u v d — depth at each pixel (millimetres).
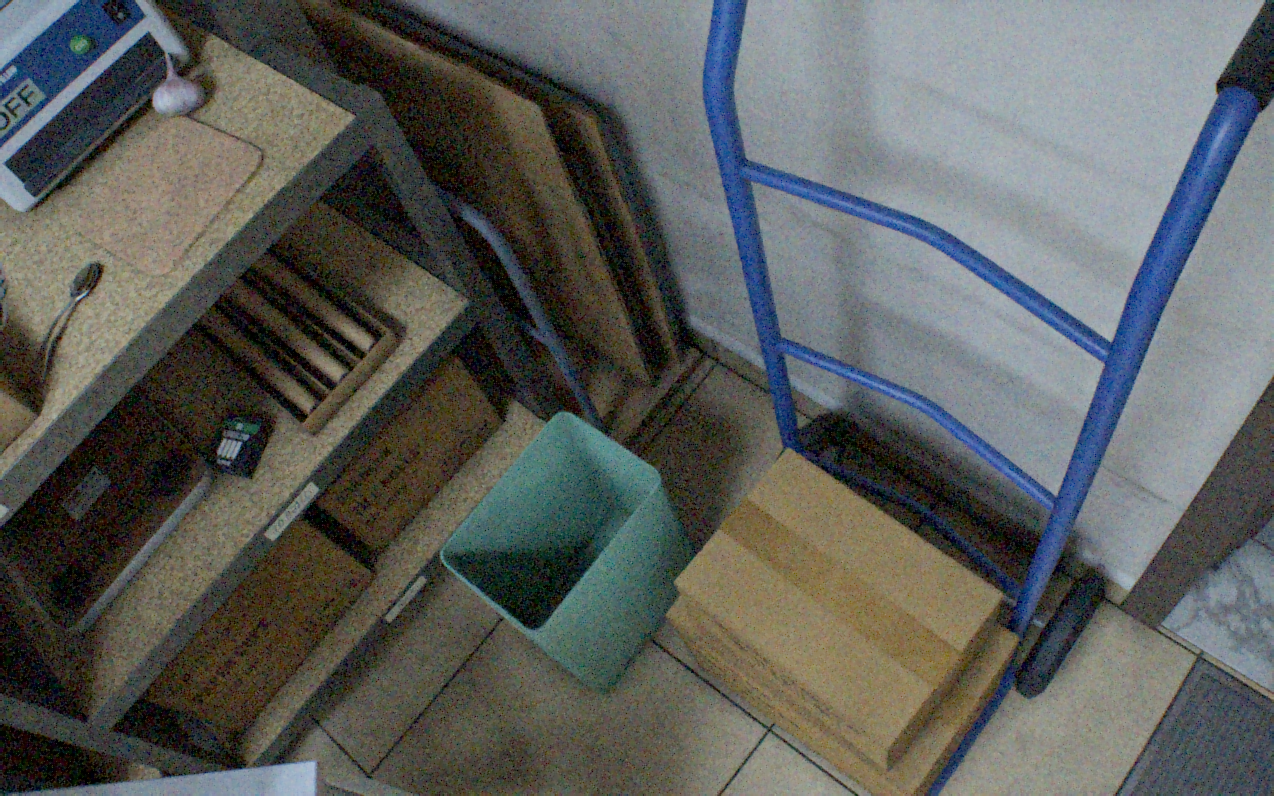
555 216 1453
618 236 1535
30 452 951
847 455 1702
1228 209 783
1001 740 1432
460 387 1572
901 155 1031
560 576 1687
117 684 1203
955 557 1580
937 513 1621
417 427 1541
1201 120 735
